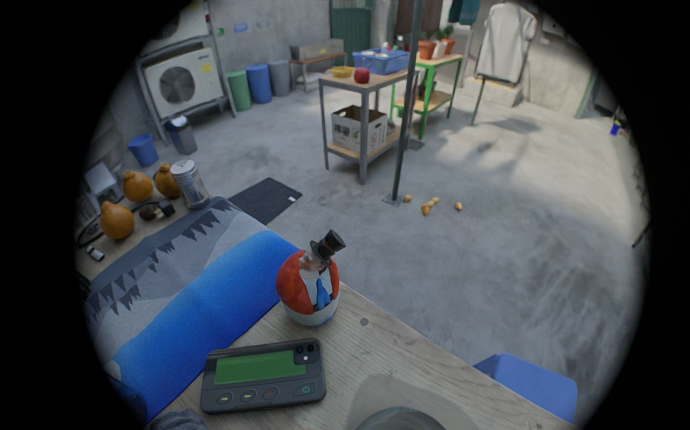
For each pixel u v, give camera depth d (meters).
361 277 1.455
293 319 0.344
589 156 2.688
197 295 0.381
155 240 0.458
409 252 1.594
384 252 1.589
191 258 0.436
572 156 2.639
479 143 2.692
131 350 0.315
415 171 2.249
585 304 1.341
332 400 0.296
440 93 2.941
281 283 0.304
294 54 3.476
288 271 0.305
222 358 0.310
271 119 3.013
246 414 0.280
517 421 0.277
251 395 0.284
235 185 2.051
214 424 0.269
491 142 2.728
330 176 2.163
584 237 1.728
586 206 1.994
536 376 0.680
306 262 0.299
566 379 0.666
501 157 2.496
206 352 0.325
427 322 1.275
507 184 2.158
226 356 0.313
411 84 1.352
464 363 0.329
